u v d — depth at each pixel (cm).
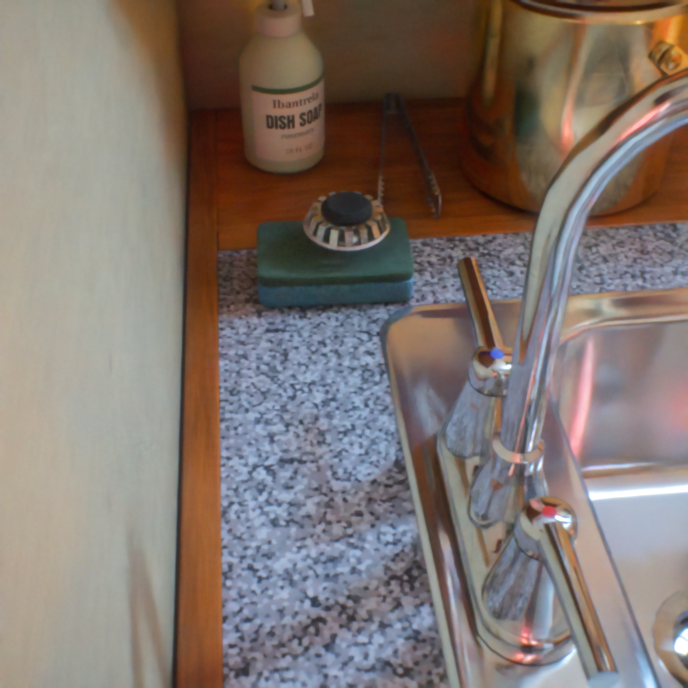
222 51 82.0
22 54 23.7
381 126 83.1
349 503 52.5
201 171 77.3
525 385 42.6
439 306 64.3
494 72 68.1
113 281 35.6
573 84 65.1
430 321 63.4
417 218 72.7
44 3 26.7
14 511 20.2
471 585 47.0
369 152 79.9
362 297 64.7
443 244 70.3
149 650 38.3
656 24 62.6
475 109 71.8
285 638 46.4
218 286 66.6
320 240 63.1
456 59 84.6
